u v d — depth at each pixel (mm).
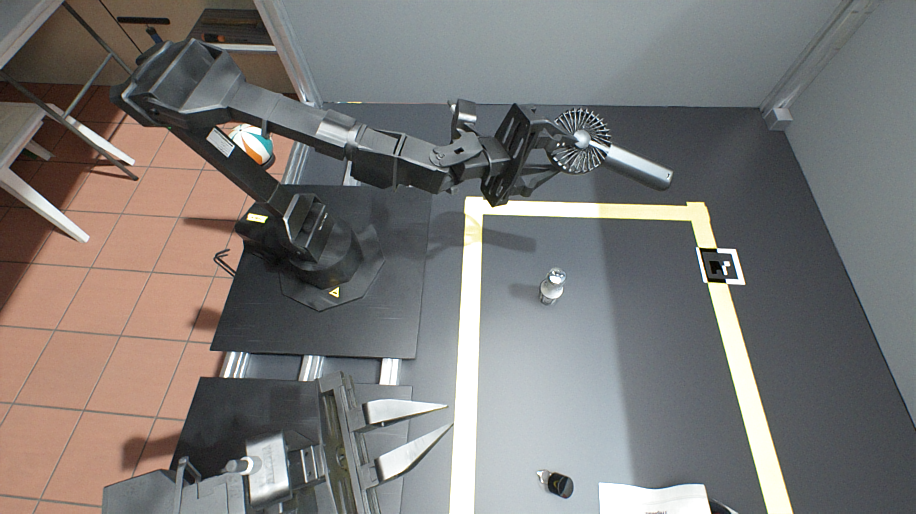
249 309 781
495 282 833
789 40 883
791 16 837
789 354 749
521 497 655
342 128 468
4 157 1659
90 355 1700
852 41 825
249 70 2301
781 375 732
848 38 831
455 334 784
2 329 1766
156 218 2019
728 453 676
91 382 1647
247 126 2002
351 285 789
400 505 623
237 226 807
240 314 777
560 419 708
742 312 789
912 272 698
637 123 1029
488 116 1054
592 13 852
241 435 676
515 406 720
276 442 299
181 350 1700
